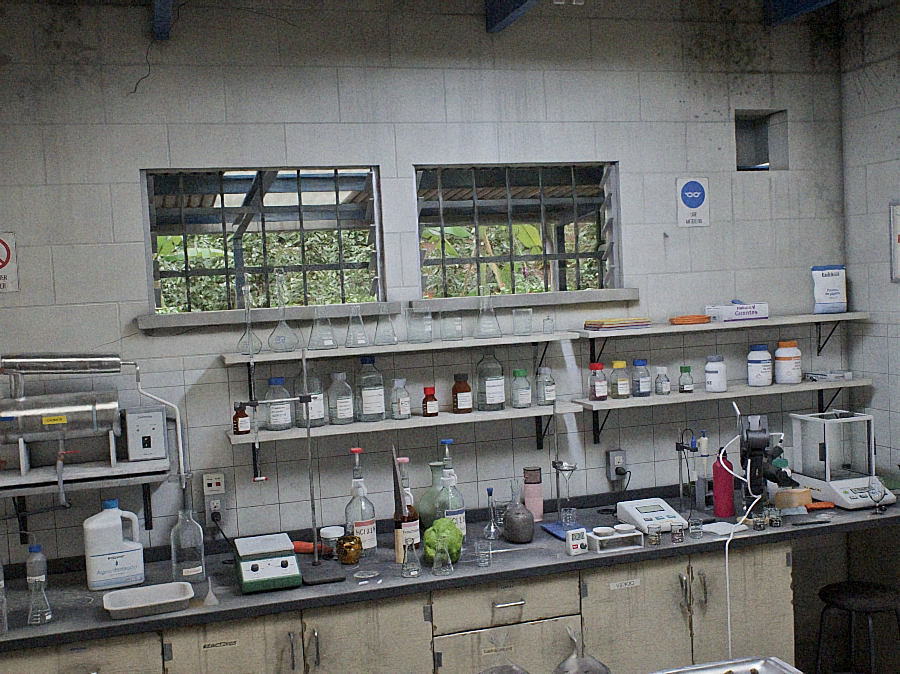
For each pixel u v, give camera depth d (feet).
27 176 11.001
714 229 13.492
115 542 10.481
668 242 13.301
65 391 11.191
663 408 13.365
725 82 13.444
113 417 10.700
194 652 9.614
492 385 12.166
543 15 12.655
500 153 12.569
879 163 13.351
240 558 10.423
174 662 9.564
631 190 13.113
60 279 11.144
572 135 12.839
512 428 12.754
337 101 11.949
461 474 12.583
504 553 11.096
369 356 11.894
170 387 11.517
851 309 14.070
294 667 9.782
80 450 11.159
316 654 9.843
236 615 9.649
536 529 12.075
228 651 9.707
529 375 12.790
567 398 12.956
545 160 12.747
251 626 9.761
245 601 9.853
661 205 13.248
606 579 10.848
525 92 12.630
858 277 13.889
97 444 11.208
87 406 10.642
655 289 13.276
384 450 12.282
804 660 14.206
